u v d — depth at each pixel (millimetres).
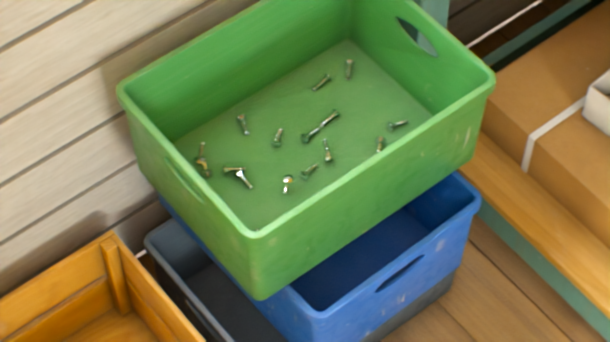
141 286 1824
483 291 1994
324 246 1598
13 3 1460
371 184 1562
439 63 1676
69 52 1587
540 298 1986
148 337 1936
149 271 2017
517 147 1917
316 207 1489
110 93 1700
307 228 1528
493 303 1981
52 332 1892
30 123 1630
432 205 1802
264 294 1580
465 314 1970
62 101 1643
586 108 1869
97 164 1790
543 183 1909
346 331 1685
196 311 1968
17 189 1705
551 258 1849
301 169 1709
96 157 1777
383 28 1749
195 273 2006
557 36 1988
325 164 1714
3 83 1543
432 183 1688
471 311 1973
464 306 1979
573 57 1962
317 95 1785
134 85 1596
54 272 1786
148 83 1612
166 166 1587
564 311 1972
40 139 1666
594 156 1848
